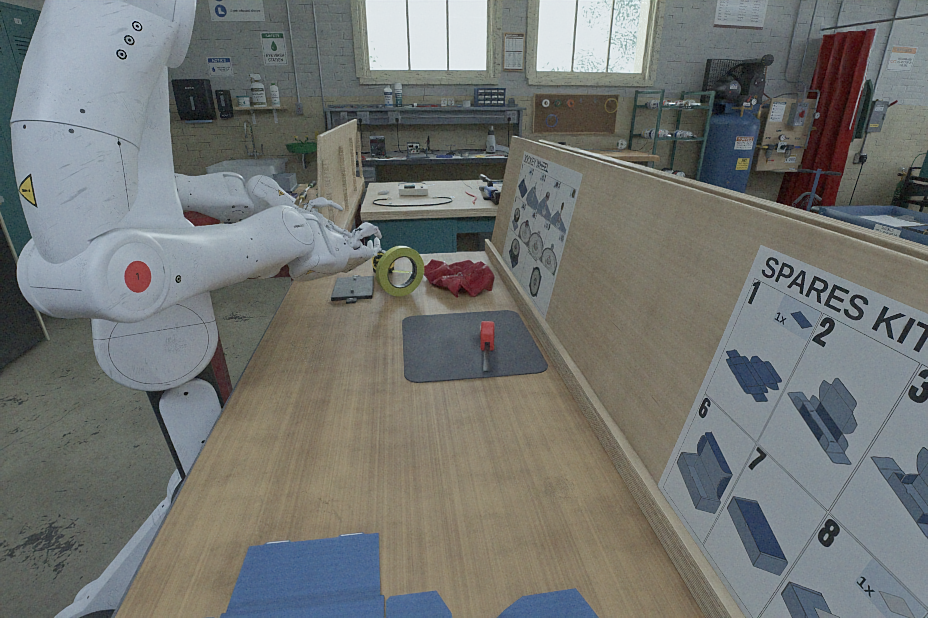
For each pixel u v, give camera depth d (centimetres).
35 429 204.4
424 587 46.2
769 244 42.3
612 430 62.5
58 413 215.5
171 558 48.8
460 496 57.2
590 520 53.7
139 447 194.9
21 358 262.6
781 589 37.1
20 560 144.0
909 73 495.1
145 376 65.2
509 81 443.1
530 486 58.6
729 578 42.5
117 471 181.7
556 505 55.8
